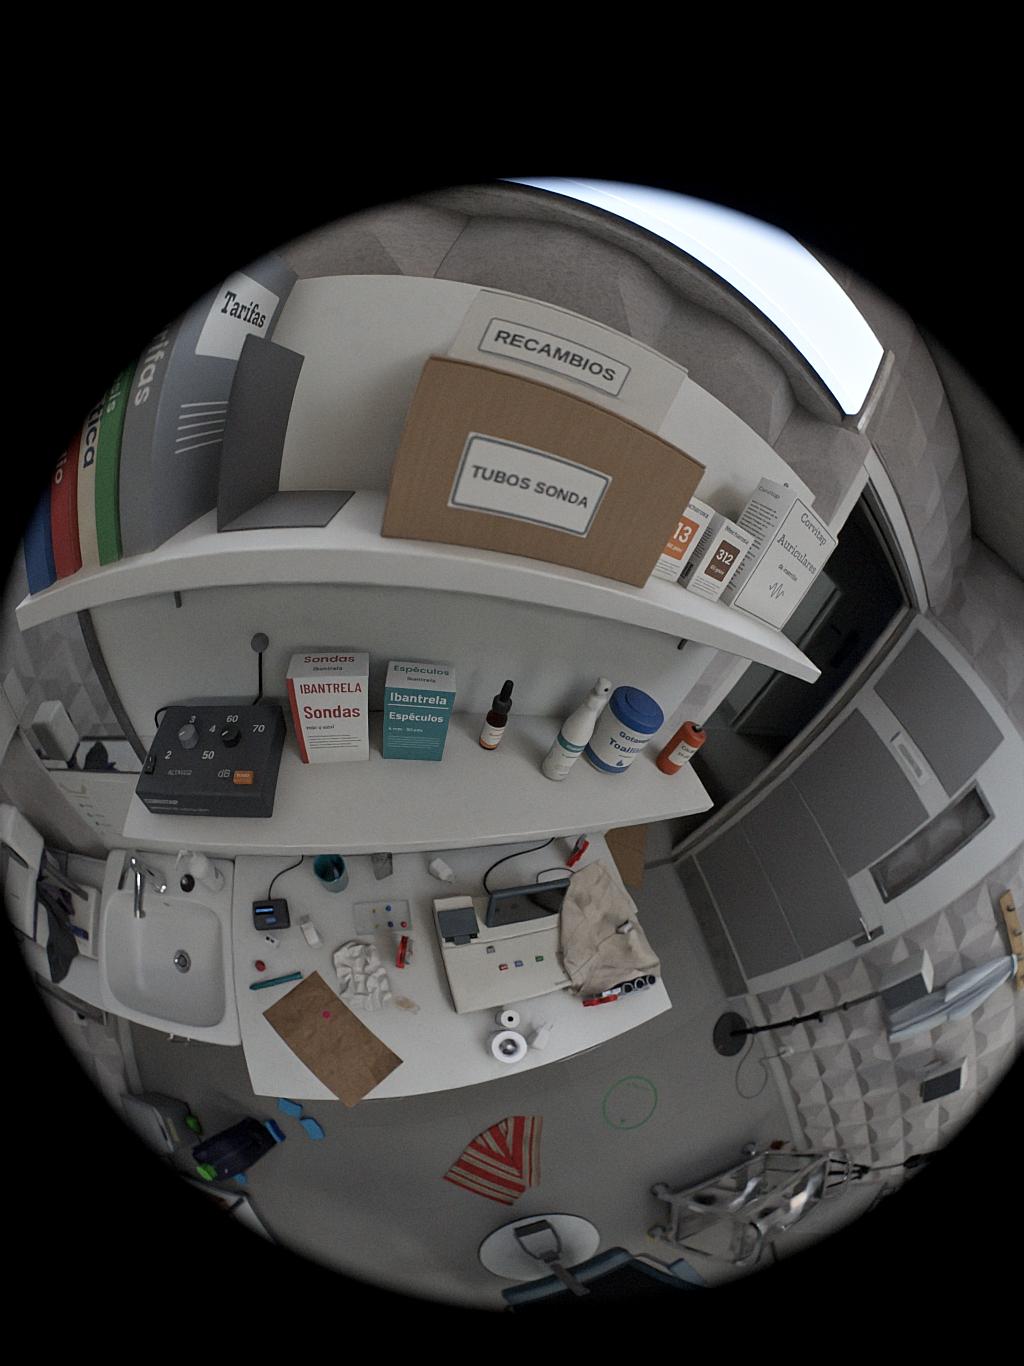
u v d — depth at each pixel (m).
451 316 0.128
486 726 0.453
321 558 0.142
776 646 0.338
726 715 3.832
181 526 0.111
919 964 0.617
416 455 0.133
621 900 0.914
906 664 0.889
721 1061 1.298
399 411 0.194
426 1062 0.492
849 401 0.172
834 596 2.493
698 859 1.973
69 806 0.255
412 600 0.354
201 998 0.414
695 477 0.181
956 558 0.558
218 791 0.246
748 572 0.331
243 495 0.133
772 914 1.450
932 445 0.226
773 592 0.358
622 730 0.470
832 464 0.308
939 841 0.782
